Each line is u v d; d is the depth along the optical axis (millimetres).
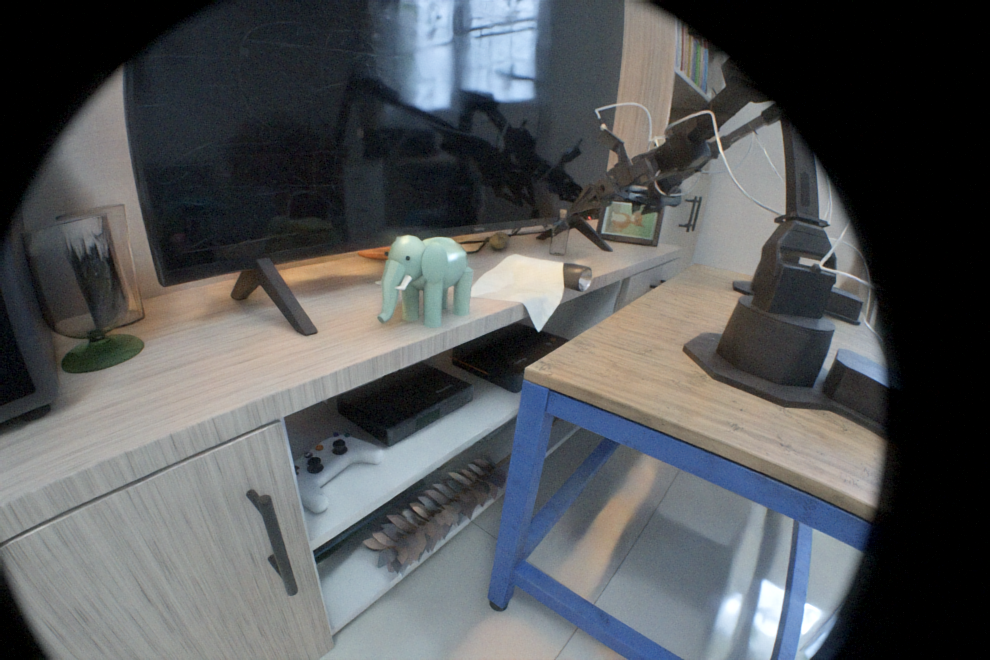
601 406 422
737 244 1697
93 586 284
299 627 500
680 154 650
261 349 427
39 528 241
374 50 470
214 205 420
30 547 238
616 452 1125
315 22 404
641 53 1043
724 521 894
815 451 334
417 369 813
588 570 789
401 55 498
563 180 897
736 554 809
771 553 805
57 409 316
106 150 494
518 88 679
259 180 444
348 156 511
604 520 905
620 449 1138
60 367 388
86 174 488
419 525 716
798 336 402
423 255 438
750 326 441
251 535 388
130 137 336
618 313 657
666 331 591
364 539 743
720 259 1774
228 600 396
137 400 332
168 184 378
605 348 526
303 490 527
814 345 401
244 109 399
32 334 270
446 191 658
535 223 882
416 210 629
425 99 555
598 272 782
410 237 436
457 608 719
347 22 429
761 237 1613
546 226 1351
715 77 1421
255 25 363
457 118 611
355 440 622
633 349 526
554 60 715
